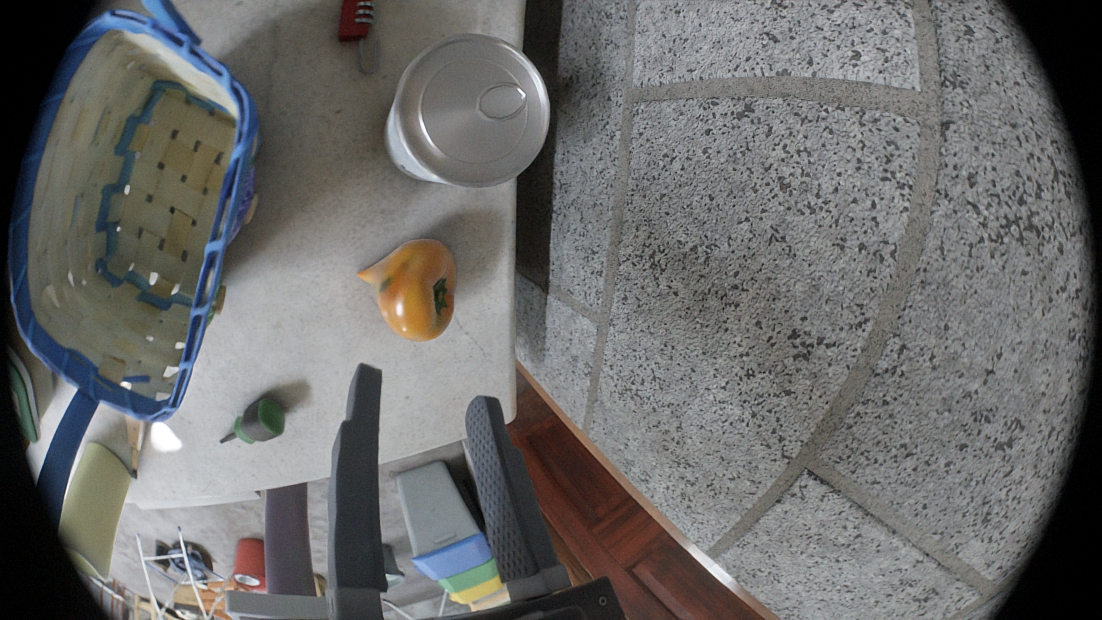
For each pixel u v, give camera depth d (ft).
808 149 0.400
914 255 0.274
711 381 0.698
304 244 0.598
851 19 0.218
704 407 0.726
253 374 0.604
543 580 0.282
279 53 0.374
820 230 0.422
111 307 0.199
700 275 0.682
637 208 0.809
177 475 0.454
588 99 0.862
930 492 0.210
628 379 0.976
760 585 0.539
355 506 0.232
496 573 4.493
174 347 0.324
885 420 0.329
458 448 4.954
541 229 1.275
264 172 0.477
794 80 0.373
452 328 0.922
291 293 0.616
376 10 0.447
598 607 0.251
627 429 1.021
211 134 0.350
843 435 0.407
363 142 0.588
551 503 3.486
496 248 0.899
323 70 0.457
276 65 0.385
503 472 0.402
